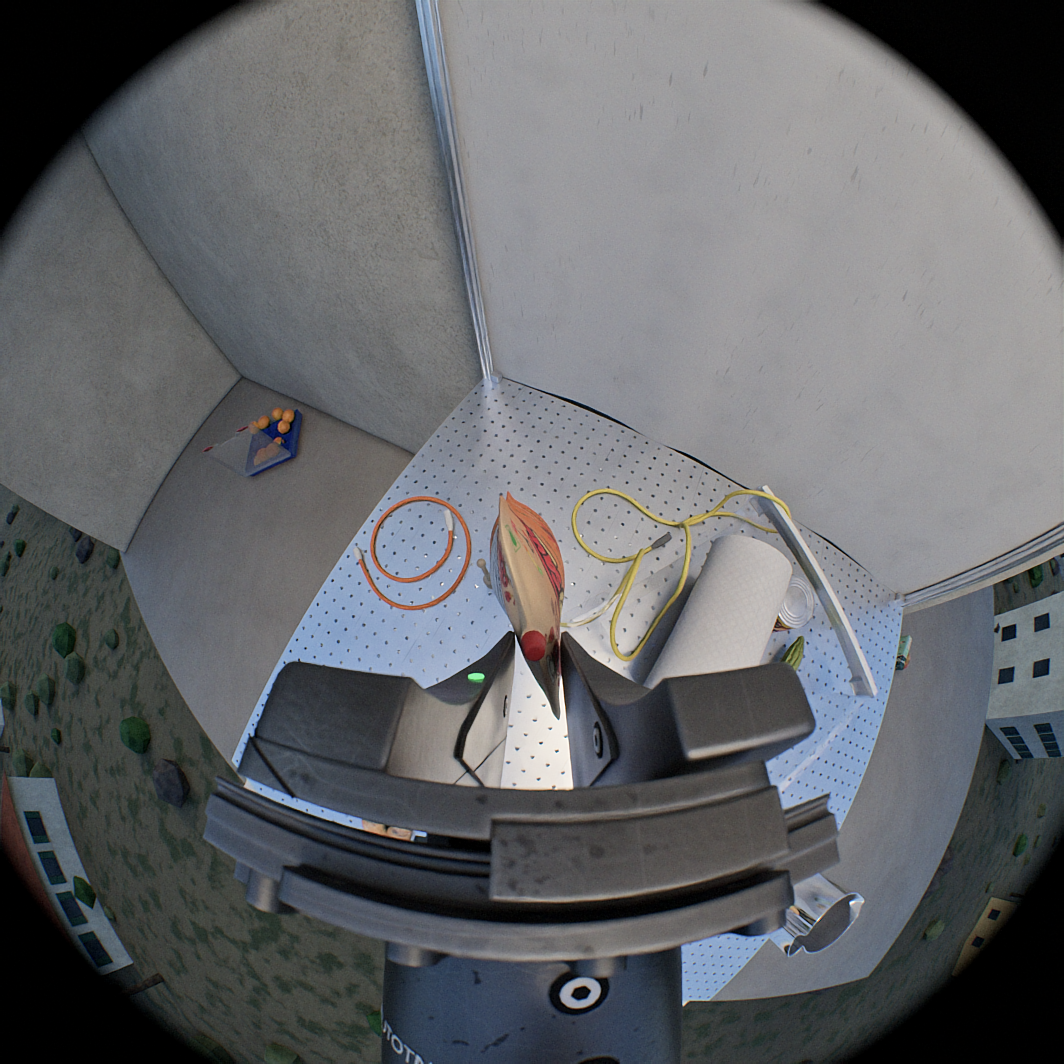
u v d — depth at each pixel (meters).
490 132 0.220
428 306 0.628
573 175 0.255
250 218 0.465
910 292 0.141
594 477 0.584
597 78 0.124
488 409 0.655
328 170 0.329
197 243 0.587
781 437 0.431
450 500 0.579
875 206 0.100
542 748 0.435
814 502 0.477
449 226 0.420
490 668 0.095
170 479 1.605
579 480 0.583
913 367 0.199
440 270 0.522
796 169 0.125
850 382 0.284
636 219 0.280
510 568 0.120
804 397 0.350
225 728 1.046
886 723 0.910
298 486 1.475
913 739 0.836
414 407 1.089
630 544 0.545
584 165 0.238
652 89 0.119
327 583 0.534
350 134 0.252
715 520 0.548
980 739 0.651
